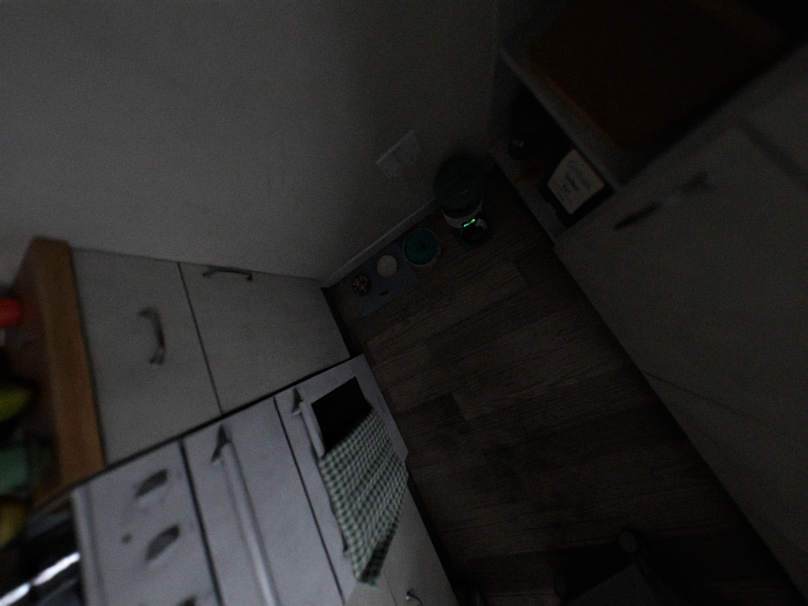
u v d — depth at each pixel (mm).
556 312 841
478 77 536
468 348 965
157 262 555
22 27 231
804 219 202
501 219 921
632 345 595
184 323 537
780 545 489
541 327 859
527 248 882
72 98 285
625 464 757
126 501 342
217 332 590
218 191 482
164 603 326
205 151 405
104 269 465
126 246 495
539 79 443
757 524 524
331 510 587
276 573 438
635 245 398
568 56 421
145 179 400
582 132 414
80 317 394
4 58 241
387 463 769
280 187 547
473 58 488
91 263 453
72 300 395
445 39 429
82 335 385
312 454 620
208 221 536
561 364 832
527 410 873
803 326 245
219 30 292
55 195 361
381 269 1113
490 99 600
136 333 457
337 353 958
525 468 873
